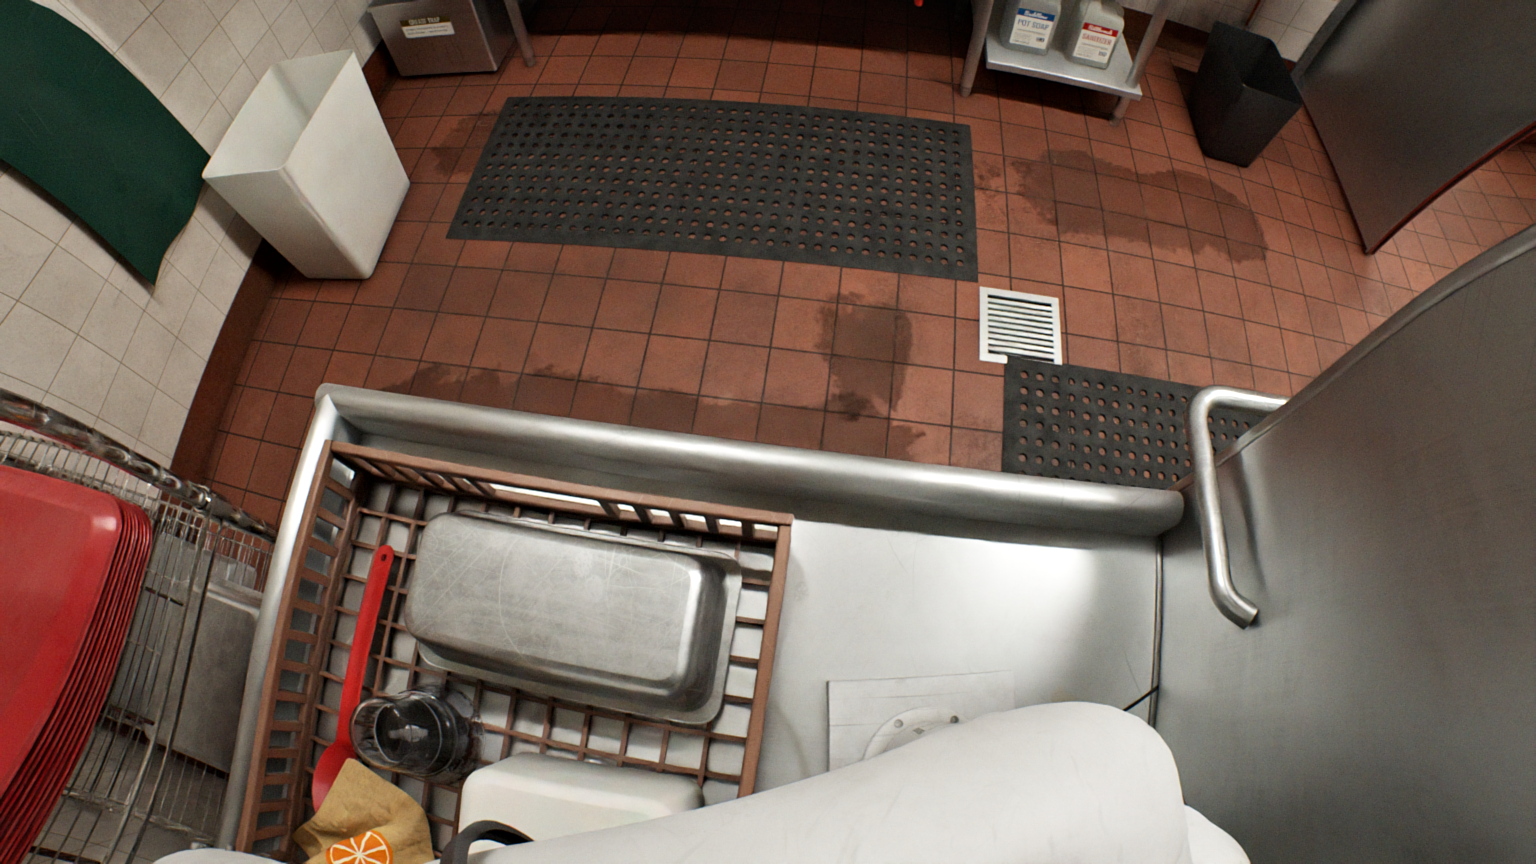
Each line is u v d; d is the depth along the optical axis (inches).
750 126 83.47
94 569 22.03
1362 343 15.94
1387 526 14.06
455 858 4.11
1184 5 83.05
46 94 41.04
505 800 19.99
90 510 22.71
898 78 87.13
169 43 51.40
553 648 23.57
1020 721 5.57
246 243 70.53
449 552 25.01
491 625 23.91
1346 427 16.48
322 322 74.83
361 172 70.42
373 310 75.11
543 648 23.57
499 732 26.35
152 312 56.84
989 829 4.11
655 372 70.78
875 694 26.24
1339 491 16.46
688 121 84.17
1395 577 13.44
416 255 77.93
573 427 28.81
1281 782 15.89
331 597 27.88
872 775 5.26
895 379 69.75
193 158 57.68
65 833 31.96
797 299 73.69
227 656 34.04
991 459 66.13
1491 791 10.50
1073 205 78.26
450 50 85.80
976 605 28.04
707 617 25.21
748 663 27.44
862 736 25.59
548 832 19.57
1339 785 13.69
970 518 29.44
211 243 64.38
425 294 75.63
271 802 22.35
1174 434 66.08
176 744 31.59
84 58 43.38
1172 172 80.72
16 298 42.21
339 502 30.37
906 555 29.01
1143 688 26.10
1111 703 25.97
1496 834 10.37
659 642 23.62
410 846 23.11
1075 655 26.93
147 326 56.38
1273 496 20.24
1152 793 4.34
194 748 31.56
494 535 25.25
